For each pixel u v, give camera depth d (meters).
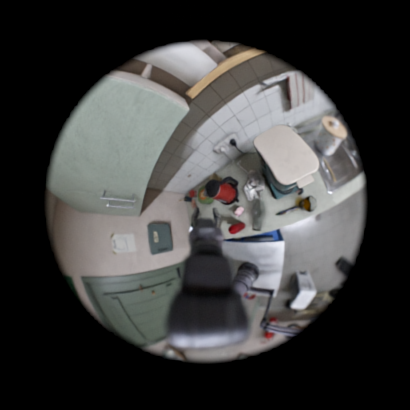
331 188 0.134
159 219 0.744
